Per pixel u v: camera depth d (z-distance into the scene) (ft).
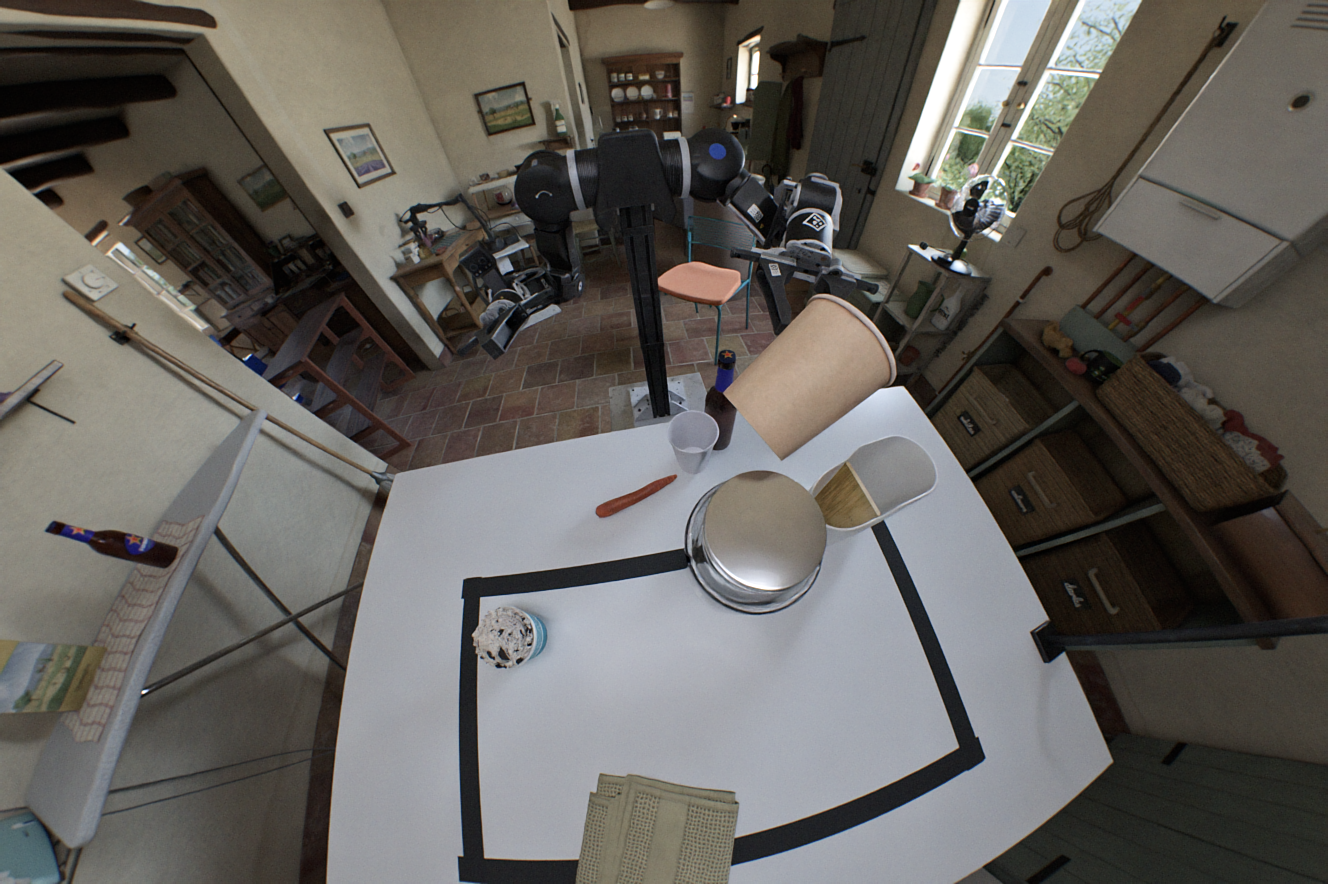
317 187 2.870
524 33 4.242
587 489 1.812
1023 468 2.746
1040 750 0.808
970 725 0.952
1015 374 3.254
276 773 1.572
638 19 7.843
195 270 4.940
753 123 7.567
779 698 1.151
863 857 0.725
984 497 3.359
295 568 2.592
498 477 1.883
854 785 0.902
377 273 4.339
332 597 2.461
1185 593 1.375
